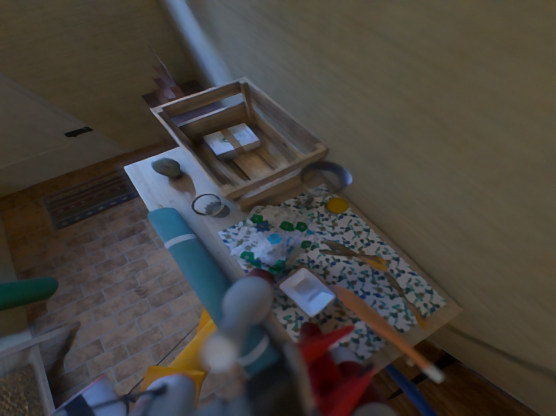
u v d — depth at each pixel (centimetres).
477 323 42.1
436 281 44.3
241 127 49.9
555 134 15.0
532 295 26.2
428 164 25.8
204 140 50.1
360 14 20.5
